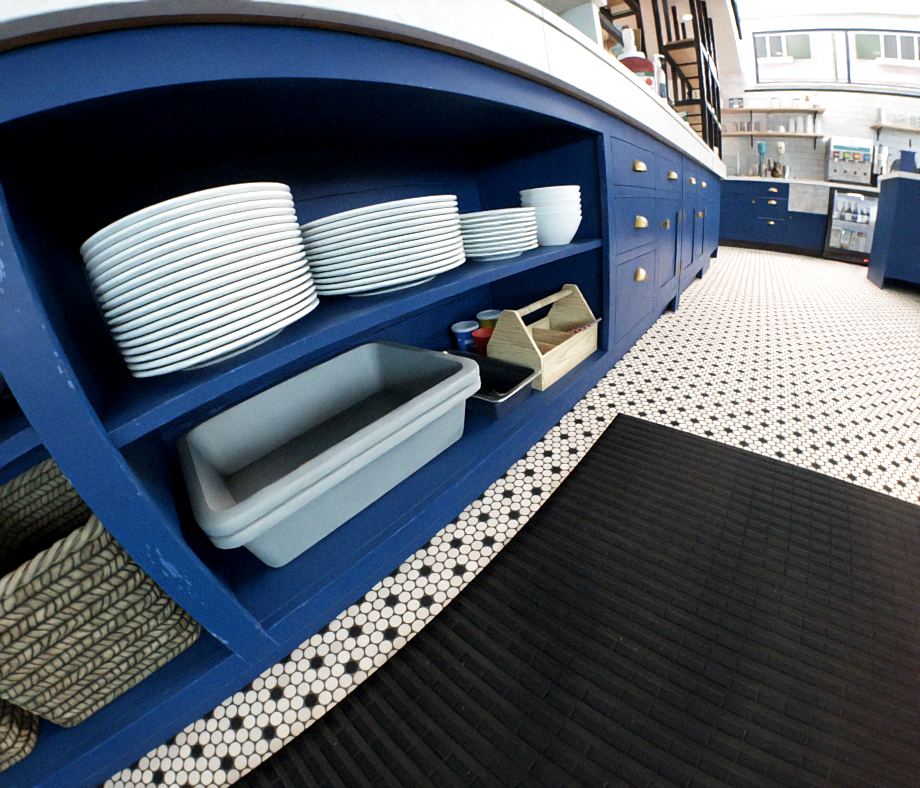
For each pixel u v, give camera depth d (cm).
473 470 62.3
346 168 71.7
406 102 48.0
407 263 45.9
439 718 37.3
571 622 46.8
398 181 82.5
